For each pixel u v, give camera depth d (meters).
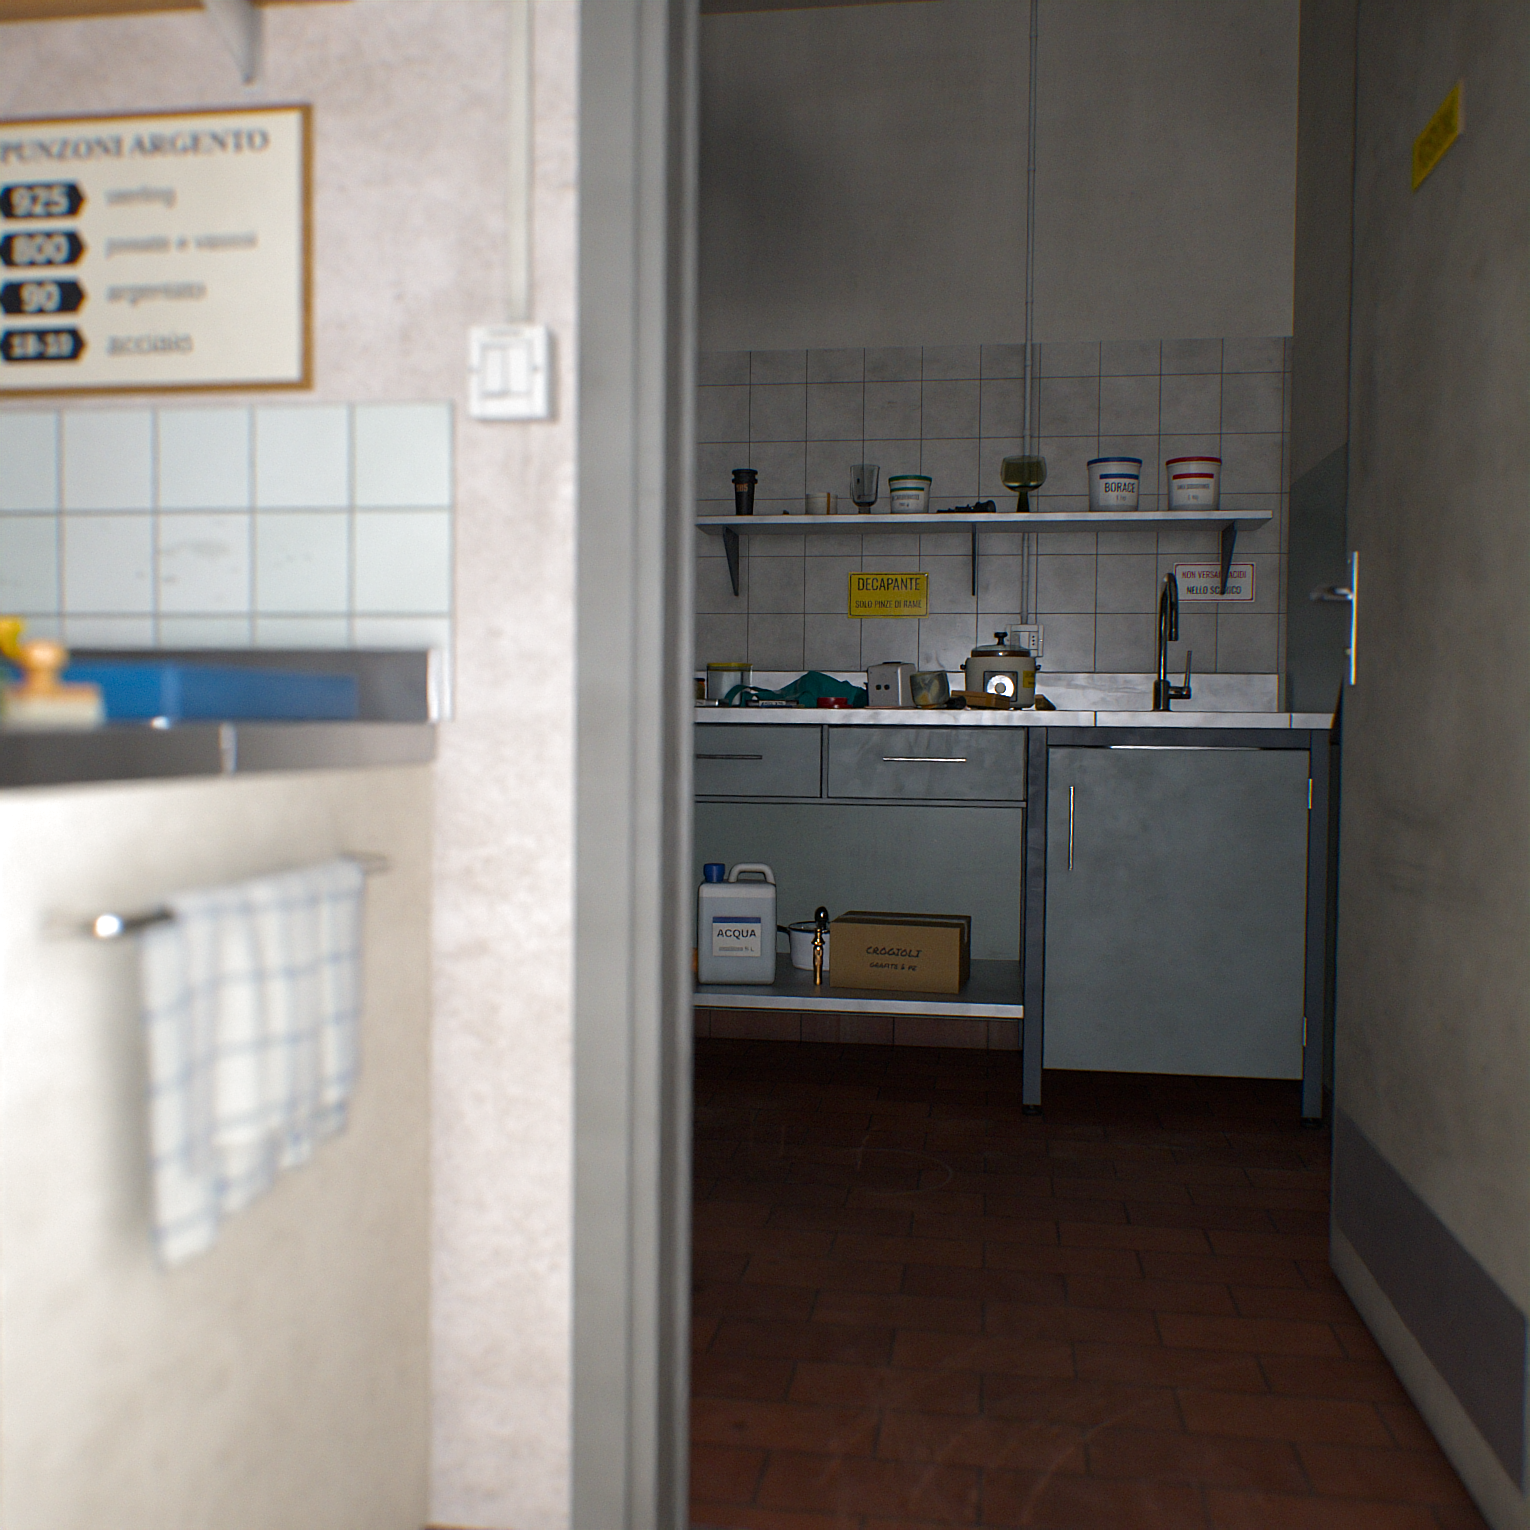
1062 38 3.775
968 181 3.821
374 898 1.259
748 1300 2.193
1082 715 3.171
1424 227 1.896
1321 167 3.411
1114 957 3.188
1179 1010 3.172
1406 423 1.966
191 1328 0.978
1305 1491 1.664
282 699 1.127
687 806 1.458
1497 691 1.595
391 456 1.403
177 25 1.429
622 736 1.380
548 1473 1.422
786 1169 2.830
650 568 1.378
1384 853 2.044
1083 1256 2.386
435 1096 1.426
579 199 1.369
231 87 1.423
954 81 3.818
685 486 1.448
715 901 3.423
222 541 1.431
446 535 1.397
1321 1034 3.140
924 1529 1.578
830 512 3.723
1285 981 3.137
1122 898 3.181
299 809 1.120
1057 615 3.816
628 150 1.361
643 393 1.373
